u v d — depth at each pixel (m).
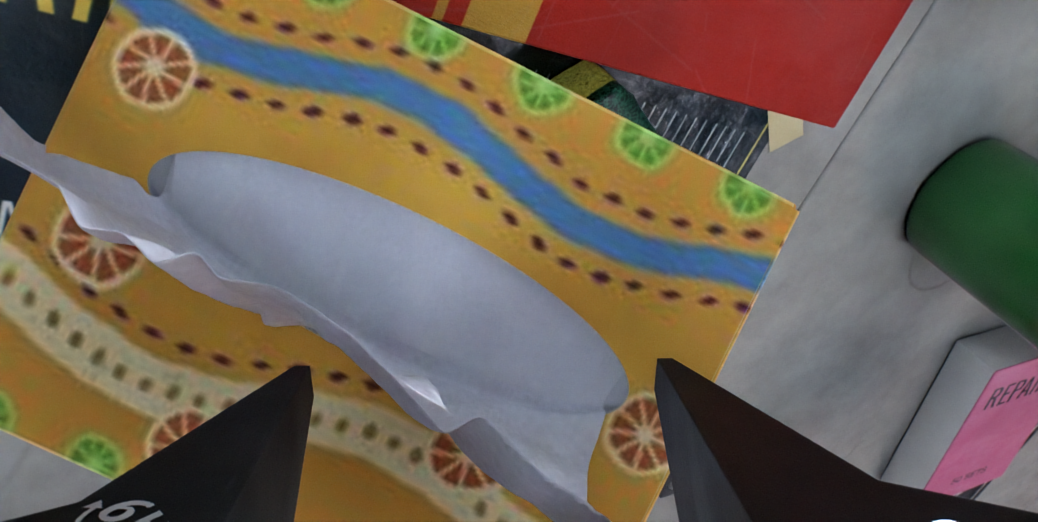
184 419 0.171
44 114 0.256
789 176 0.424
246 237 0.173
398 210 0.175
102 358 0.170
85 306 0.169
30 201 0.167
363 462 0.174
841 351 0.548
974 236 0.448
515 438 0.163
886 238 0.494
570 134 0.173
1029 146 0.502
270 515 0.109
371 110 0.170
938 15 0.402
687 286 0.175
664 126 0.367
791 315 0.498
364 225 0.174
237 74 0.168
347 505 0.174
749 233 0.176
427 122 0.171
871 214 0.473
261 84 0.169
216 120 0.169
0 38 0.239
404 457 0.174
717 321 0.176
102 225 0.130
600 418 0.174
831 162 0.433
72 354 0.169
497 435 0.119
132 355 0.170
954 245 0.459
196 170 0.172
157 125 0.168
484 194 0.172
